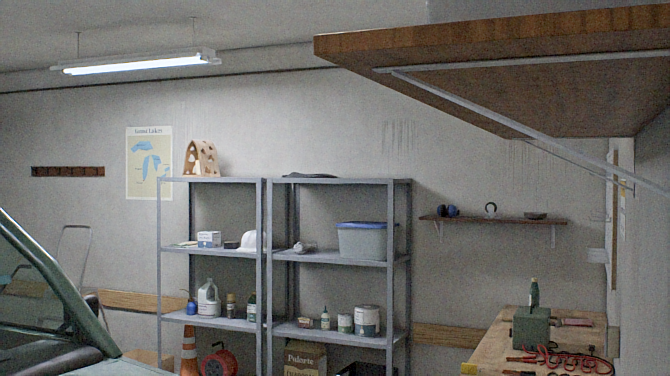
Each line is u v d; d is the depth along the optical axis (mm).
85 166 5230
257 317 4095
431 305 4044
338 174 4297
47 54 4811
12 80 5606
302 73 4397
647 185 518
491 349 2773
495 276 3873
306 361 4062
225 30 4017
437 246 4021
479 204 3906
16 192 5607
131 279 5068
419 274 4074
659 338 1015
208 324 4260
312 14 3609
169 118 4880
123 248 5097
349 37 533
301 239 4423
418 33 508
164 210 4916
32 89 5471
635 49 512
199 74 4757
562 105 928
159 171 4927
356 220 4248
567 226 3695
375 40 524
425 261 4055
